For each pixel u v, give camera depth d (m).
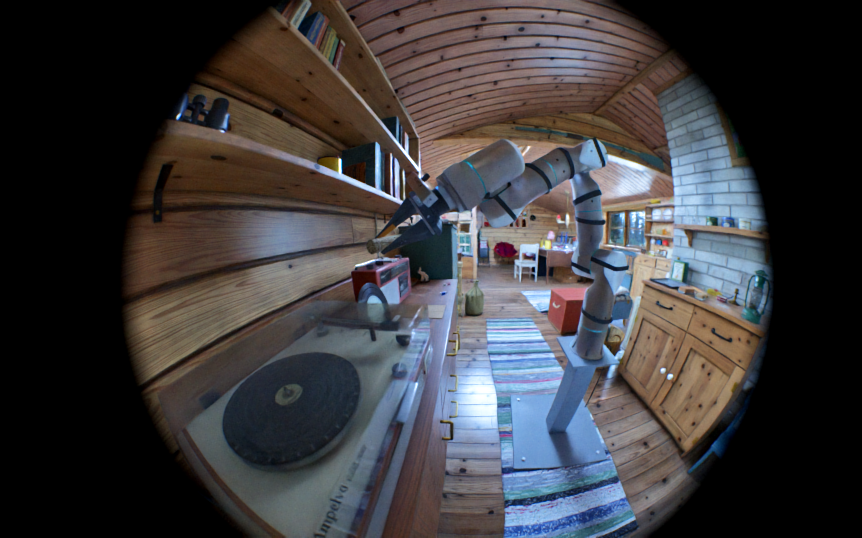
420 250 1.323
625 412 0.700
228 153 0.114
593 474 0.441
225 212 0.218
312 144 0.439
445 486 0.543
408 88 0.685
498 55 0.527
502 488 0.509
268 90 0.192
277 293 0.383
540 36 0.373
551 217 5.586
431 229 0.378
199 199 0.151
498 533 0.309
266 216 0.333
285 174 0.249
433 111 0.955
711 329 0.324
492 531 0.321
